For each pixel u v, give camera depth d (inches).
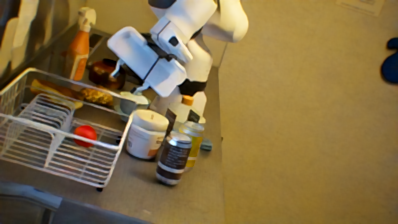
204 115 93.34
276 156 129.16
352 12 121.38
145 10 121.78
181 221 60.26
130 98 73.29
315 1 120.95
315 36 122.68
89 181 62.19
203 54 85.40
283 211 132.27
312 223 132.84
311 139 128.09
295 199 131.52
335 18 121.72
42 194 41.33
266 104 126.36
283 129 127.65
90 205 57.87
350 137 127.84
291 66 124.28
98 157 68.07
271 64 124.24
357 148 128.41
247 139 128.33
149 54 68.44
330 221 132.65
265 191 131.19
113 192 61.55
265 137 128.15
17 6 67.82
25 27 67.36
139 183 65.17
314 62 124.00
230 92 125.85
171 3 68.92
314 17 121.74
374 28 122.10
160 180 66.77
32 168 61.14
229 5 83.03
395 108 126.12
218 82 114.15
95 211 57.87
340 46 123.10
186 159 66.50
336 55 123.57
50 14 91.91
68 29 107.80
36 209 57.81
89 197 59.16
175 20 67.83
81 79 91.42
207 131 87.01
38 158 63.52
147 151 70.95
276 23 122.15
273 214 132.48
